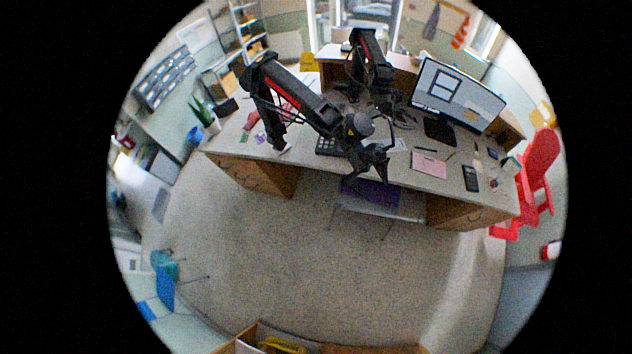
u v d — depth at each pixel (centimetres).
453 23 92.9
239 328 90.3
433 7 83.2
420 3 86.0
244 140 71.5
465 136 73.8
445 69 40.3
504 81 102.1
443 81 45.9
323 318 100.8
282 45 199.1
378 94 44.2
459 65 160.5
